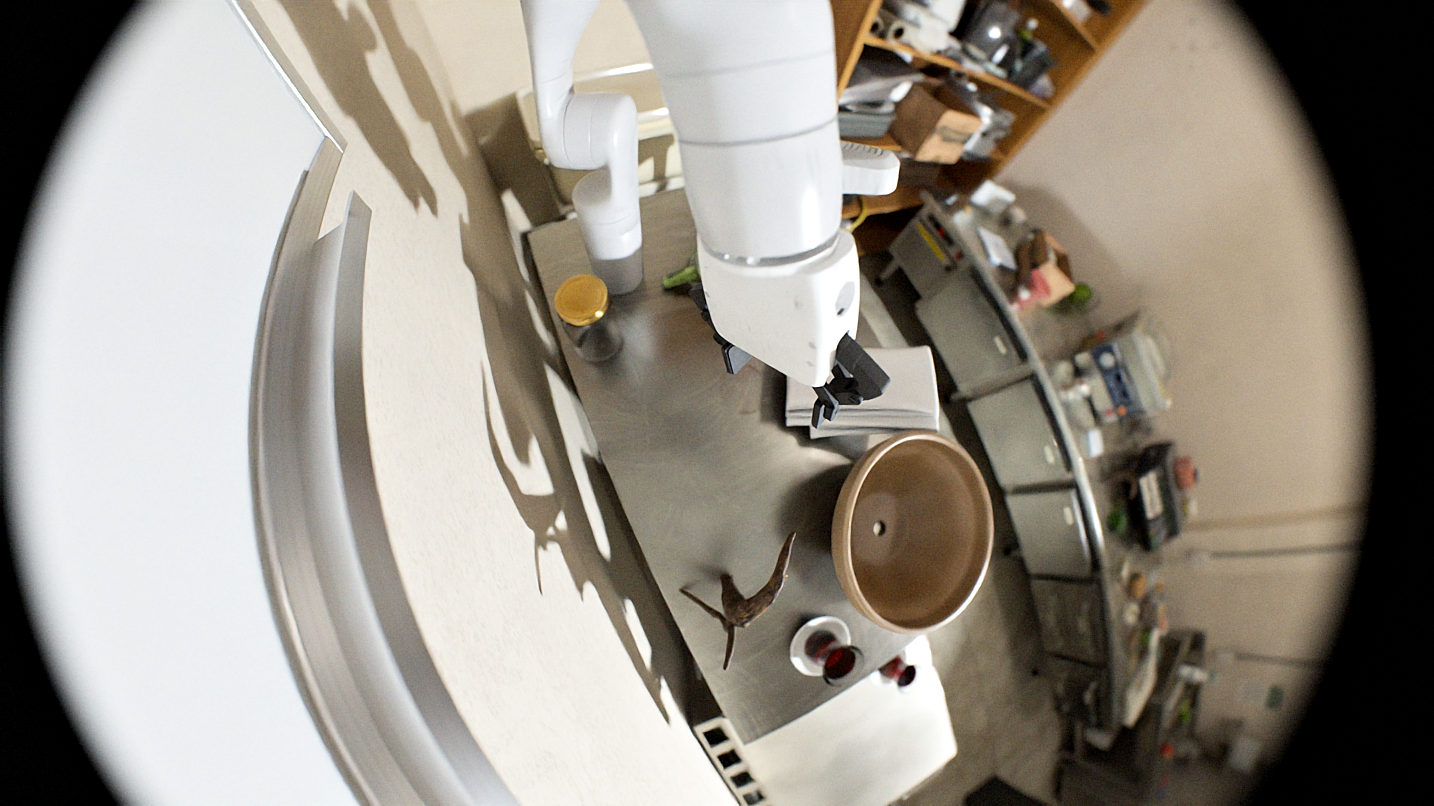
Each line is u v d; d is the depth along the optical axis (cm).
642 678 44.0
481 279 50.1
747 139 9.4
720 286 19.5
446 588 17.0
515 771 12.3
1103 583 73.2
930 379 42.6
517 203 107.4
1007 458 115.5
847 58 53.8
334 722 5.2
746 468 50.6
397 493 16.3
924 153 86.5
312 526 8.2
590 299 40.8
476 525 24.2
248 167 6.2
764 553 47.5
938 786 101.5
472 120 69.4
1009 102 87.9
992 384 119.0
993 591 135.0
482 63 55.0
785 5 5.5
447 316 32.5
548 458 53.9
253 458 6.8
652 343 54.6
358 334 10.3
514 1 42.9
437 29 40.2
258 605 5.0
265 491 6.7
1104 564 73.3
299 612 6.3
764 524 48.6
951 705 117.2
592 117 26.0
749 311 19.2
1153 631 57.2
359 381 9.8
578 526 53.8
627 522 106.5
